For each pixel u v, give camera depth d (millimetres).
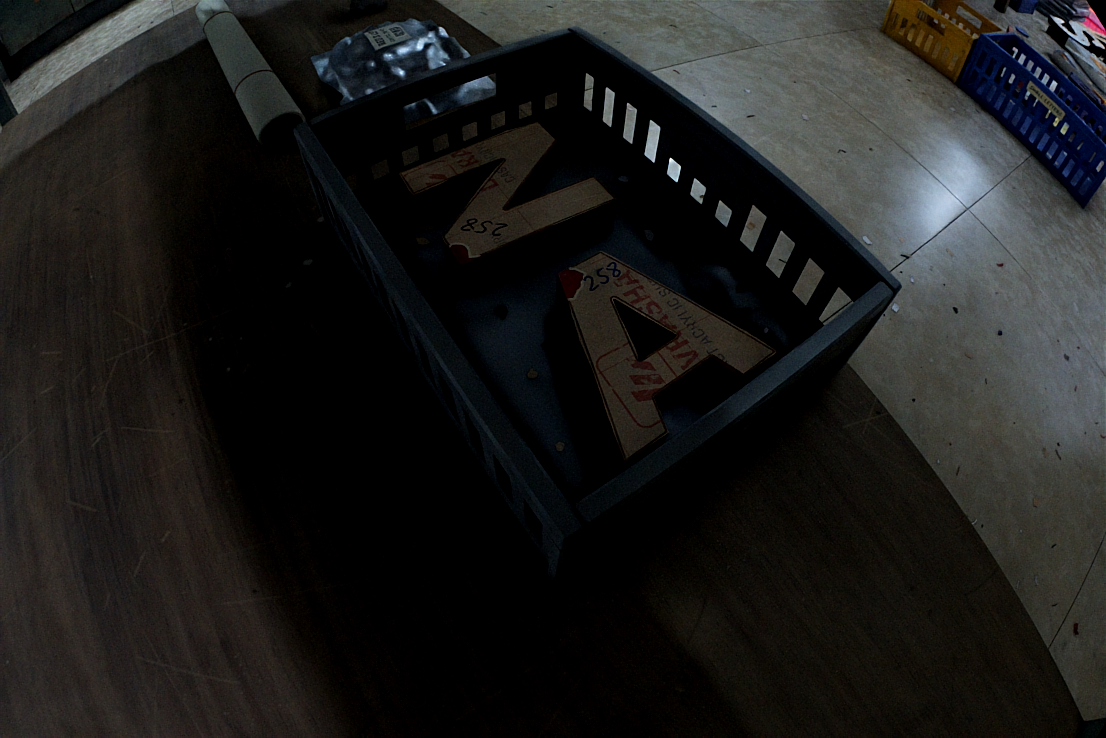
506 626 366
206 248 532
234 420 437
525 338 470
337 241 530
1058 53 1479
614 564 387
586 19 1163
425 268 505
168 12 1400
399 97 469
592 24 1150
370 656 352
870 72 1132
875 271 365
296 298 497
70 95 770
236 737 314
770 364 459
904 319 754
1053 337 748
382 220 536
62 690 308
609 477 413
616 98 531
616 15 1179
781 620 363
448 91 632
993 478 626
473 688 344
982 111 1119
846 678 337
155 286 509
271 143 605
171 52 791
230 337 477
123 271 522
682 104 452
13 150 699
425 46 647
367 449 427
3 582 345
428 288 495
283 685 337
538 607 372
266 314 489
